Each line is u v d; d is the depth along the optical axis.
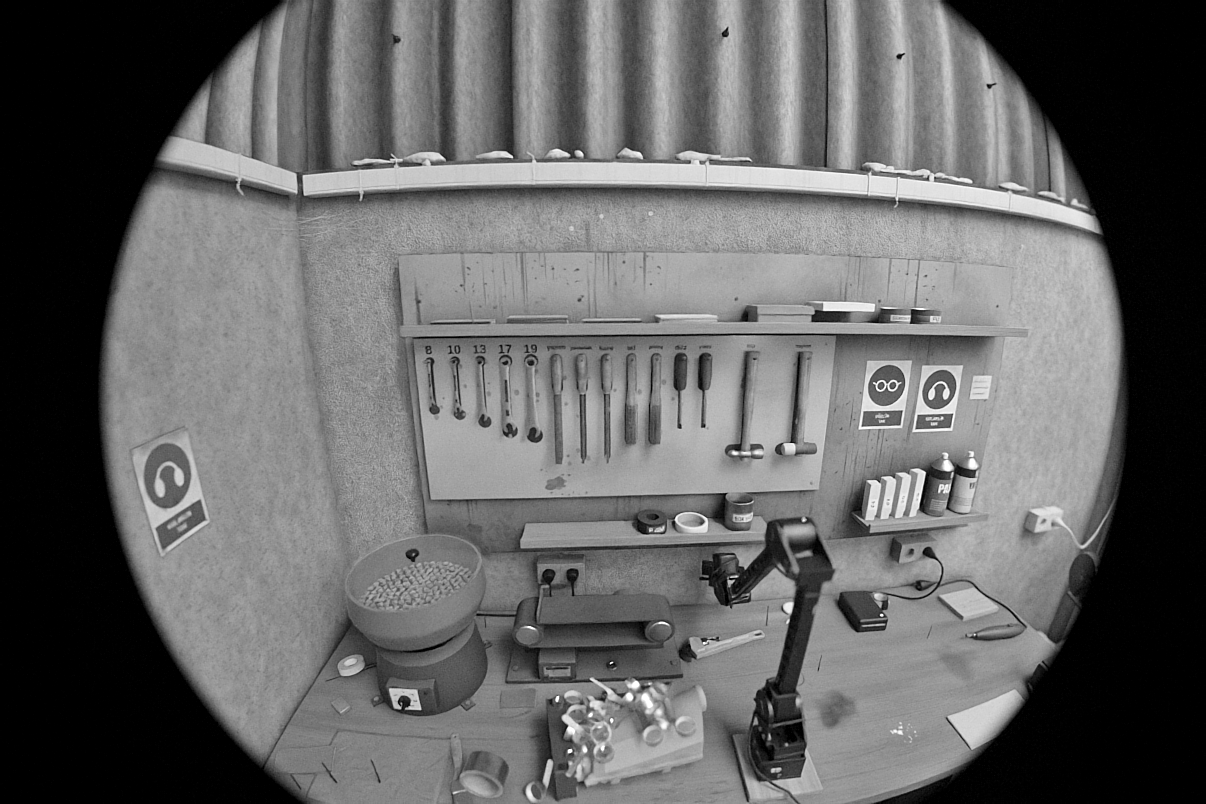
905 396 1.289
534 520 1.324
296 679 1.041
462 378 1.197
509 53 1.119
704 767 0.905
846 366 1.259
